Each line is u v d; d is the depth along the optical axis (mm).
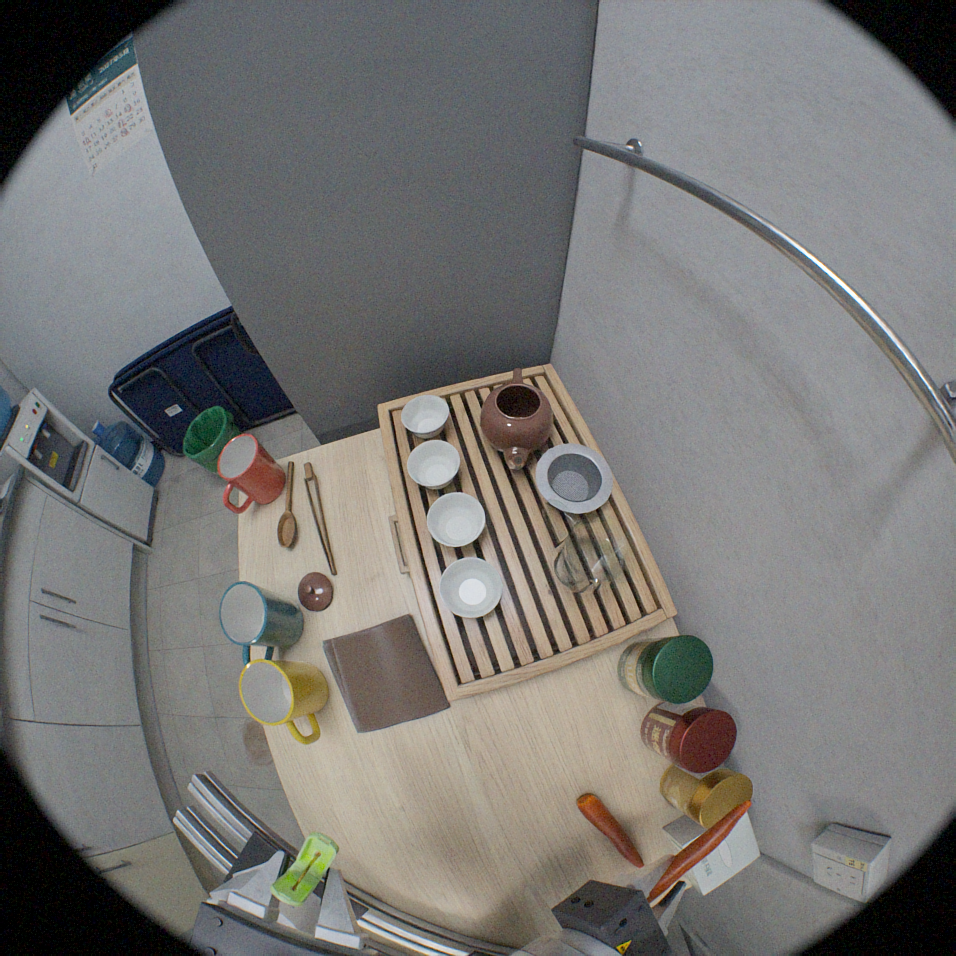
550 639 373
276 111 144
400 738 313
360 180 249
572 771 294
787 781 172
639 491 438
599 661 366
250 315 328
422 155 246
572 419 464
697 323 251
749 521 252
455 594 346
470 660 359
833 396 146
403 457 437
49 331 456
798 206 112
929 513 85
